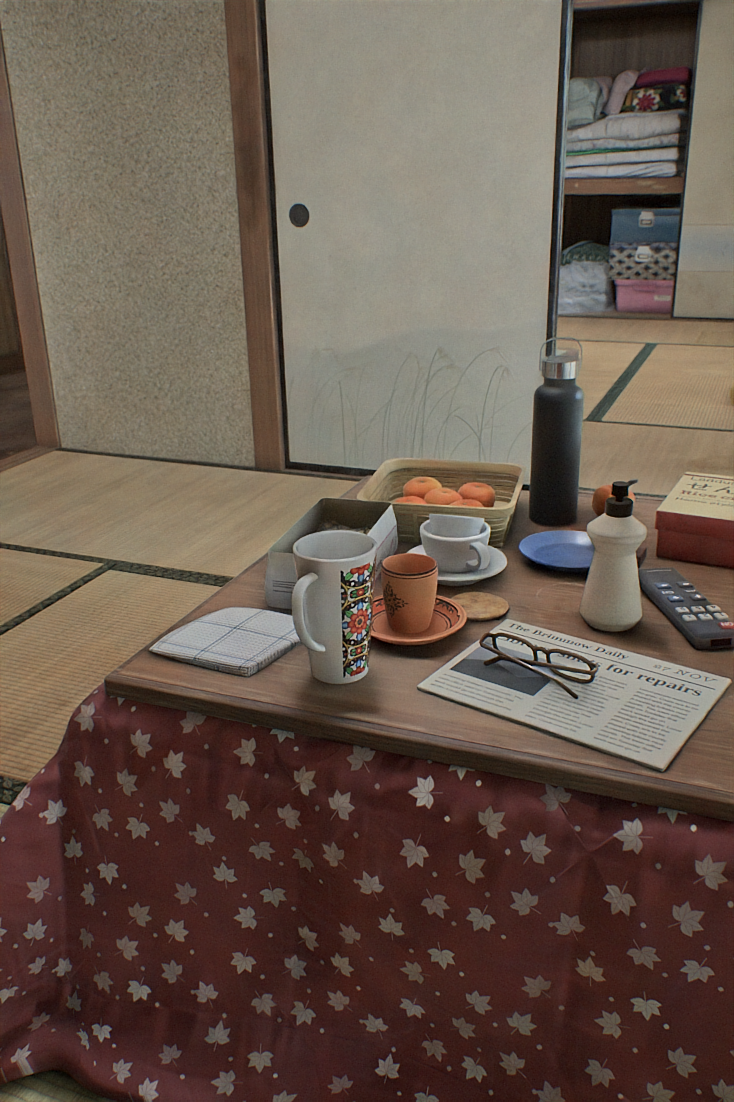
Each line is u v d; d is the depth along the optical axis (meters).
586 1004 0.936
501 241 2.739
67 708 1.846
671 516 1.339
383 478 1.583
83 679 1.949
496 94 2.609
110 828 1.084
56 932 1.119
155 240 3.143
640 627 1.168
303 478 3.165
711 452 3.331
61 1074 1.099
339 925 1.024
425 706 1.009
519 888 0.916
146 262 3.184
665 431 3.599
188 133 2.971
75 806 1.093
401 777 0.960
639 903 0.873
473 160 2.691
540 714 0.980
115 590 2.358
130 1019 1.096
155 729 1.060
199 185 3.017
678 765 0.902
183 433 3.365
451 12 2.581
